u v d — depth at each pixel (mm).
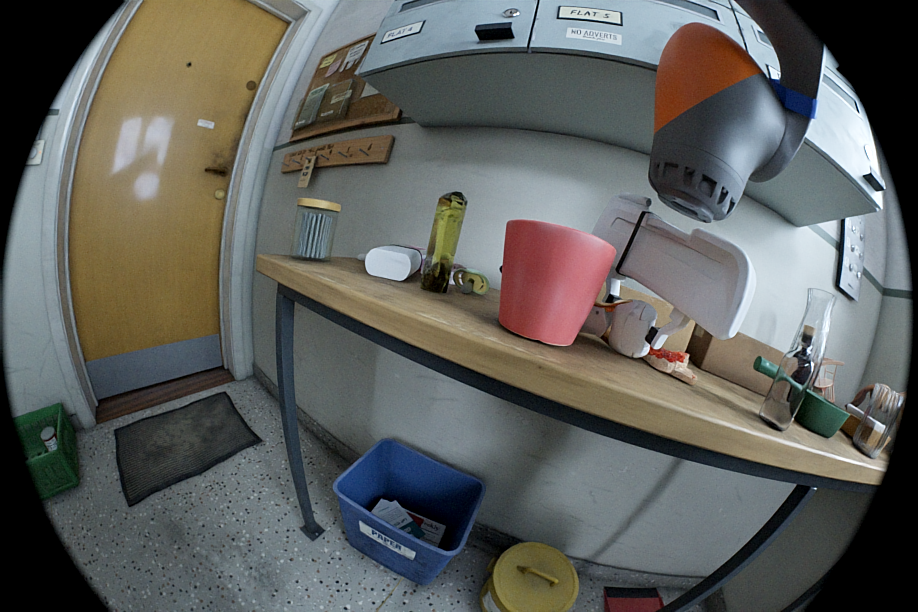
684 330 271
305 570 403
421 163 576
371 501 653
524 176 485
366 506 627
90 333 349
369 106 605
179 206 655
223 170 757
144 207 498
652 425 143
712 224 334
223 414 795
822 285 193
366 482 602
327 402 859
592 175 428
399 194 613
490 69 287
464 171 536
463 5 231
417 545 395
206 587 203
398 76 337
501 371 186
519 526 602
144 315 612
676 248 178
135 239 501
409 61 292
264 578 324
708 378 229
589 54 195
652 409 142
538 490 564
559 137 439
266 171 890
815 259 199
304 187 719
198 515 374
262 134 774
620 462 470
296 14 556
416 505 670
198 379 893
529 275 198
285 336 365
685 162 136
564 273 185
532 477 567
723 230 324
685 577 357
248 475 611
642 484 447
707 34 62
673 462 412
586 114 332
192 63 366
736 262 118
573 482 523
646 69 173
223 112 640
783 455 83
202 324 923
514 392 215
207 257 871
